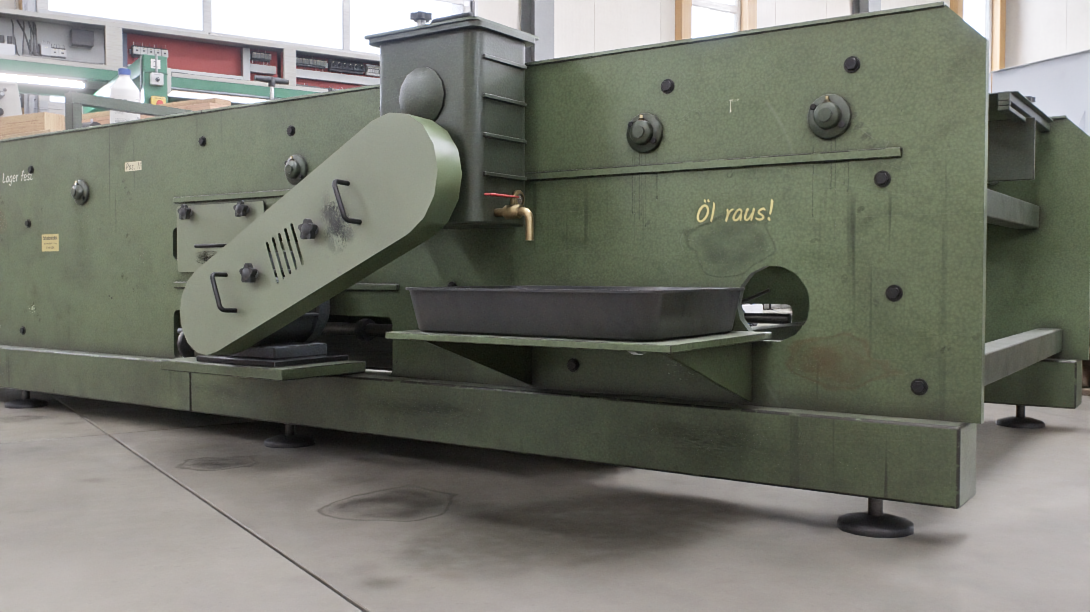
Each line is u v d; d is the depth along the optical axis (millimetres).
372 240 1801
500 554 1463
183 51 6936
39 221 2988
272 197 2394
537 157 1952
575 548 1495
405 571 1380
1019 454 2269
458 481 1974
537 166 1953
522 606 1235
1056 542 1529
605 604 1243
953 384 1525
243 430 2611
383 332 2343
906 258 1559
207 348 2078
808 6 13630
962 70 1506
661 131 1791
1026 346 2176
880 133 1577
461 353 1790
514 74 1871
